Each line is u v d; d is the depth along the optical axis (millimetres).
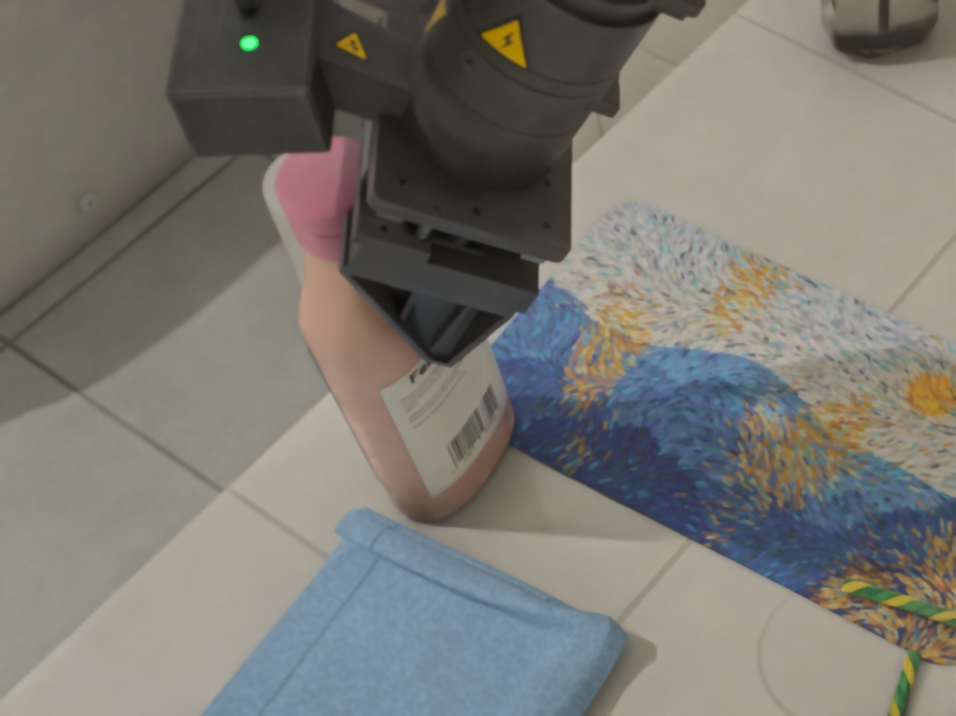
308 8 547
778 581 746
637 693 718
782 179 880
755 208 869
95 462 1439
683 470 779
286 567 753
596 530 763
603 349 817
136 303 1534
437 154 570
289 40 539
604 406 799
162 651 730
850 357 814
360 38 558
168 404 1472
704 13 1267
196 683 722
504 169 574
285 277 1551
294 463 783
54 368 1494
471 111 551
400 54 567
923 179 880
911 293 838
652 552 757
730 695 718
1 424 1461
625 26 525
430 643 721
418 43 569
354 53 553
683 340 820
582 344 819
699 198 873
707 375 808
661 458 782
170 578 750
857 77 921
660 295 836
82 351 1504
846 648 730
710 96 914
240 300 1536
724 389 804
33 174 1464
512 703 696
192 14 544
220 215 1592
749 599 743
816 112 907
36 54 1379
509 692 705
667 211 868
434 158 572
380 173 557
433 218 562
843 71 924
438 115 559
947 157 889
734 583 748
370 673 713
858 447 785
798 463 780
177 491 1423
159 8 1481
